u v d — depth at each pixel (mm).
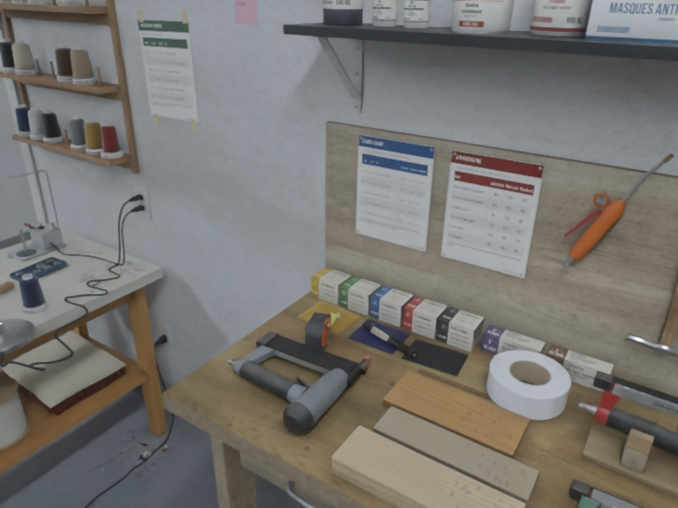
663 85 956
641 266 1064
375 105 1280
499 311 1271
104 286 1777
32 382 1938
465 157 1179
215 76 1522
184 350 2111
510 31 1025
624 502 852
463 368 1194
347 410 1067
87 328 2296
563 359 1154
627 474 927
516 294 1232
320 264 1556
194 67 1554
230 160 1607
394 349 1251
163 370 2253
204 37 1494
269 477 1100
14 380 1760
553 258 1155
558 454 974
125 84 1736
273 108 1450
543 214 1134
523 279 1210
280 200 1554
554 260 1155
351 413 1059
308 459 953
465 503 831
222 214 1711
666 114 968
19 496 1936
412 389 1100
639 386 911
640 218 1034
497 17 940
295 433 994
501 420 1024
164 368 2243
